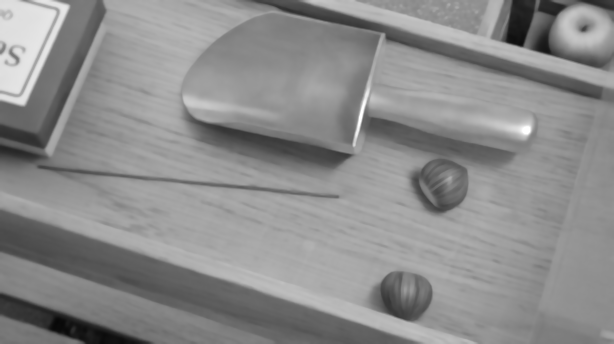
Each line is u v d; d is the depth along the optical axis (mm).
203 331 1463
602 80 884
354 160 882
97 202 873
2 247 869
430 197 856
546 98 900
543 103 898
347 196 871
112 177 880
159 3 937
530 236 857
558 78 893
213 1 937
